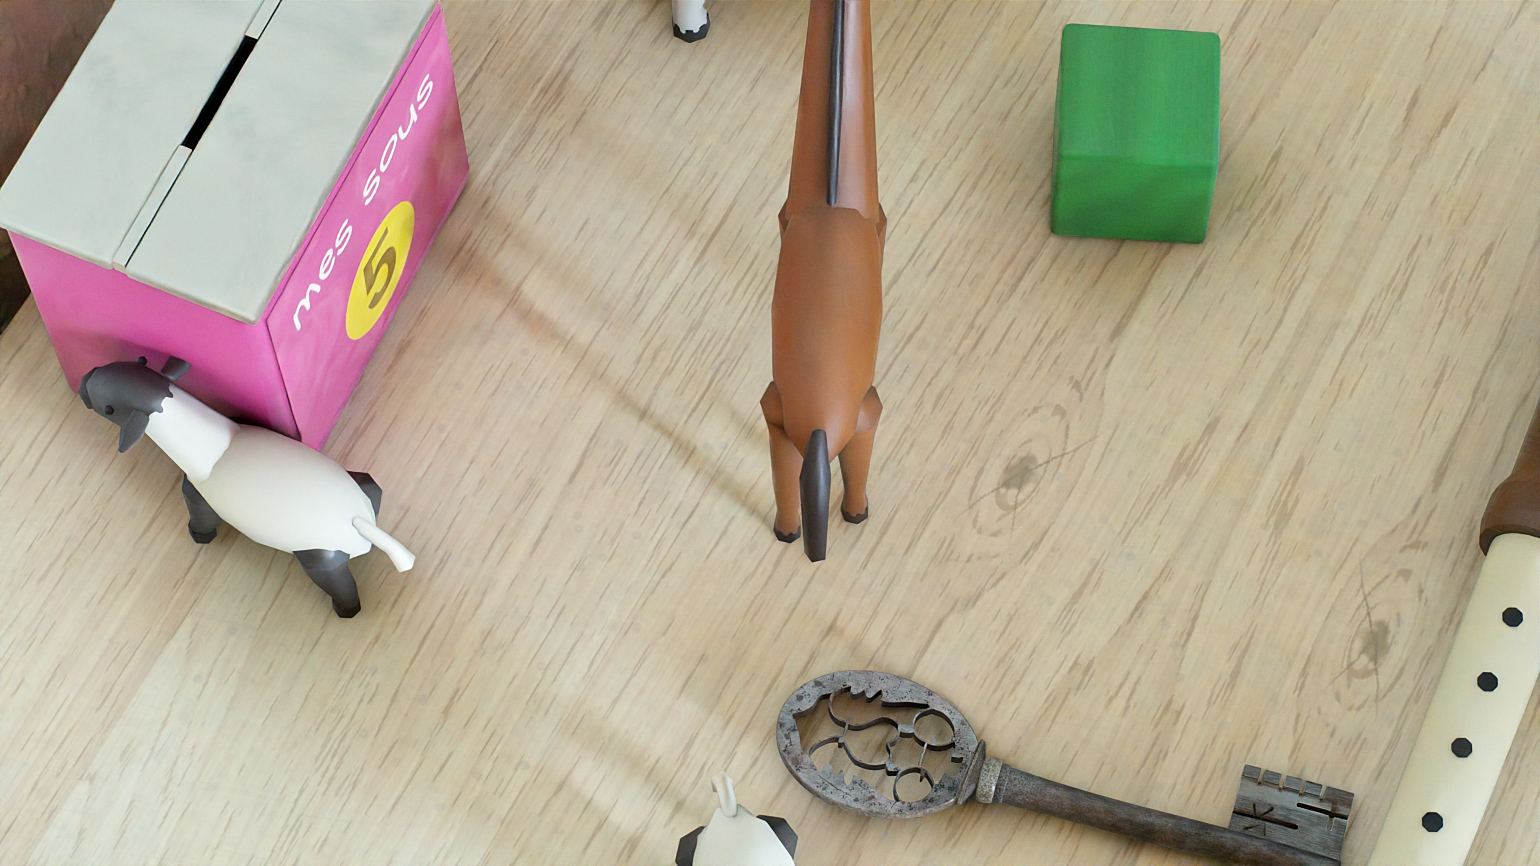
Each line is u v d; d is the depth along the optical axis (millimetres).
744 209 911
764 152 918
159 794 840
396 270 883
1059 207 891
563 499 874
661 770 841
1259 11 936
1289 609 857
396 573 865
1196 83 878
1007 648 854
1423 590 859
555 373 890
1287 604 858
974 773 828
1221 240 904
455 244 907
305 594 863
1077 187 882
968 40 933
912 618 858
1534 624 827
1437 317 893
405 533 870
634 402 886
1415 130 918
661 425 883
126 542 870
